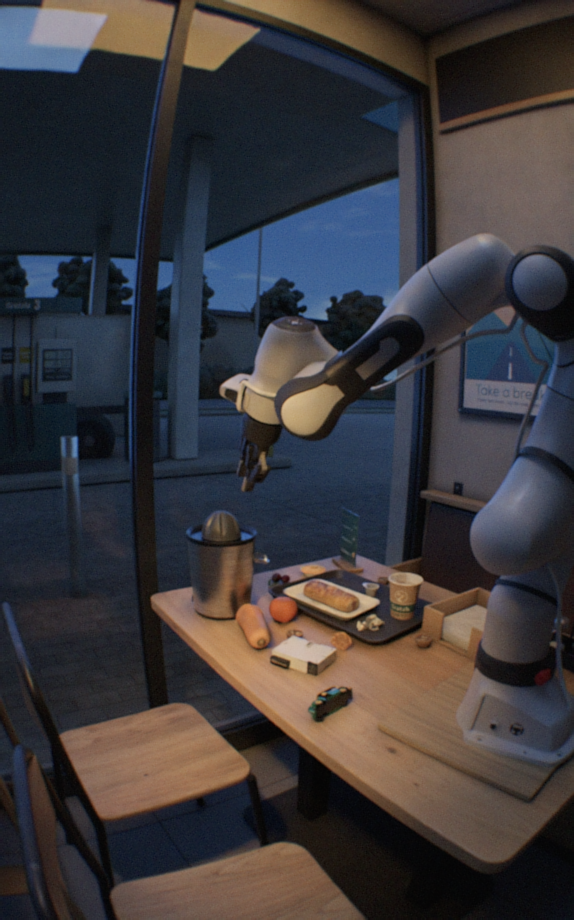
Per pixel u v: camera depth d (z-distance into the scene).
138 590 1.405
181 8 1.072
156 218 1.229
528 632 0.674
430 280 0.669
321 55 1.525
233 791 1.469
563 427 0.602
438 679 0.921
